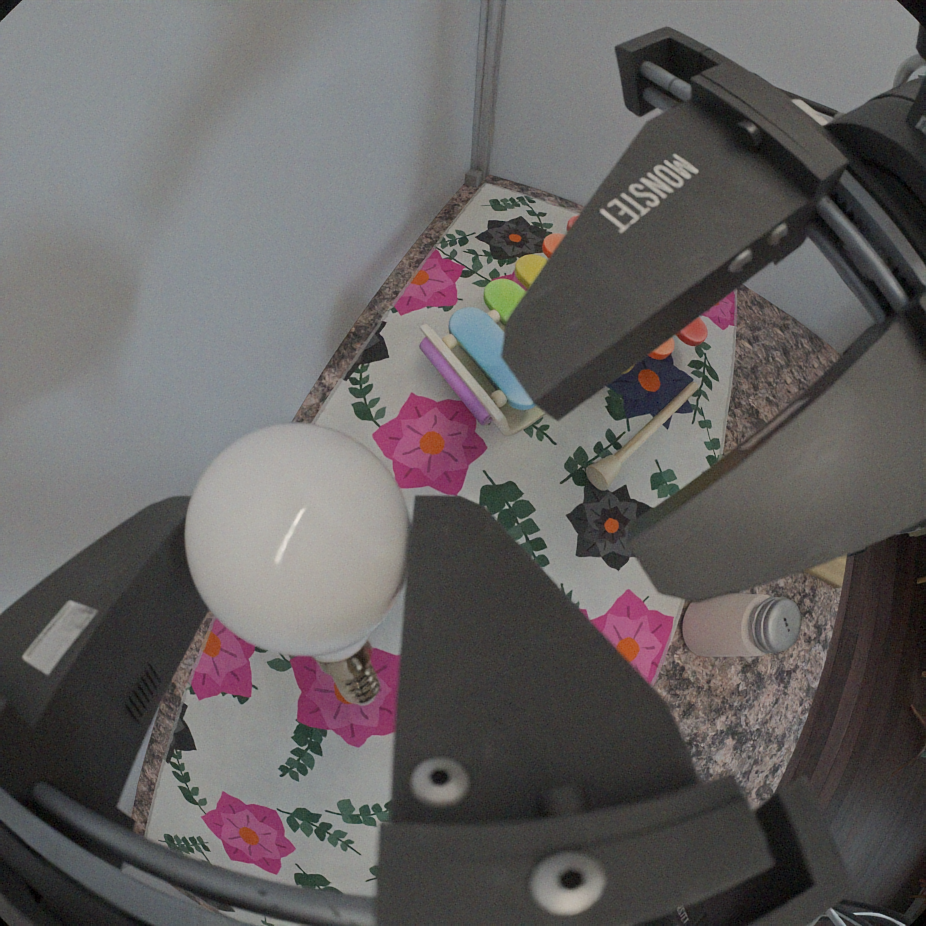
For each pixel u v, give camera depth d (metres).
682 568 0.060
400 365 0.381
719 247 0.057
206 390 0.236
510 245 0.433
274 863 0.238
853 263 0.058
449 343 0.322
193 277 0.182
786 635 0.212
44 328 0.107
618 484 0.354
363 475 0.080
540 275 0.069
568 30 0.245
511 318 0.071
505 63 0.310
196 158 0.137
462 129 0.377
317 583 0.069
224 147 0.148
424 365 0.382
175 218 0.149
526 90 0.337
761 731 0.284
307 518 0.069
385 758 0.281
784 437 0.054
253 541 0.066
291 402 0.348
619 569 0.332
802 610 0.320
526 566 0.072
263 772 0.269
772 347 0.412
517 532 0.339
